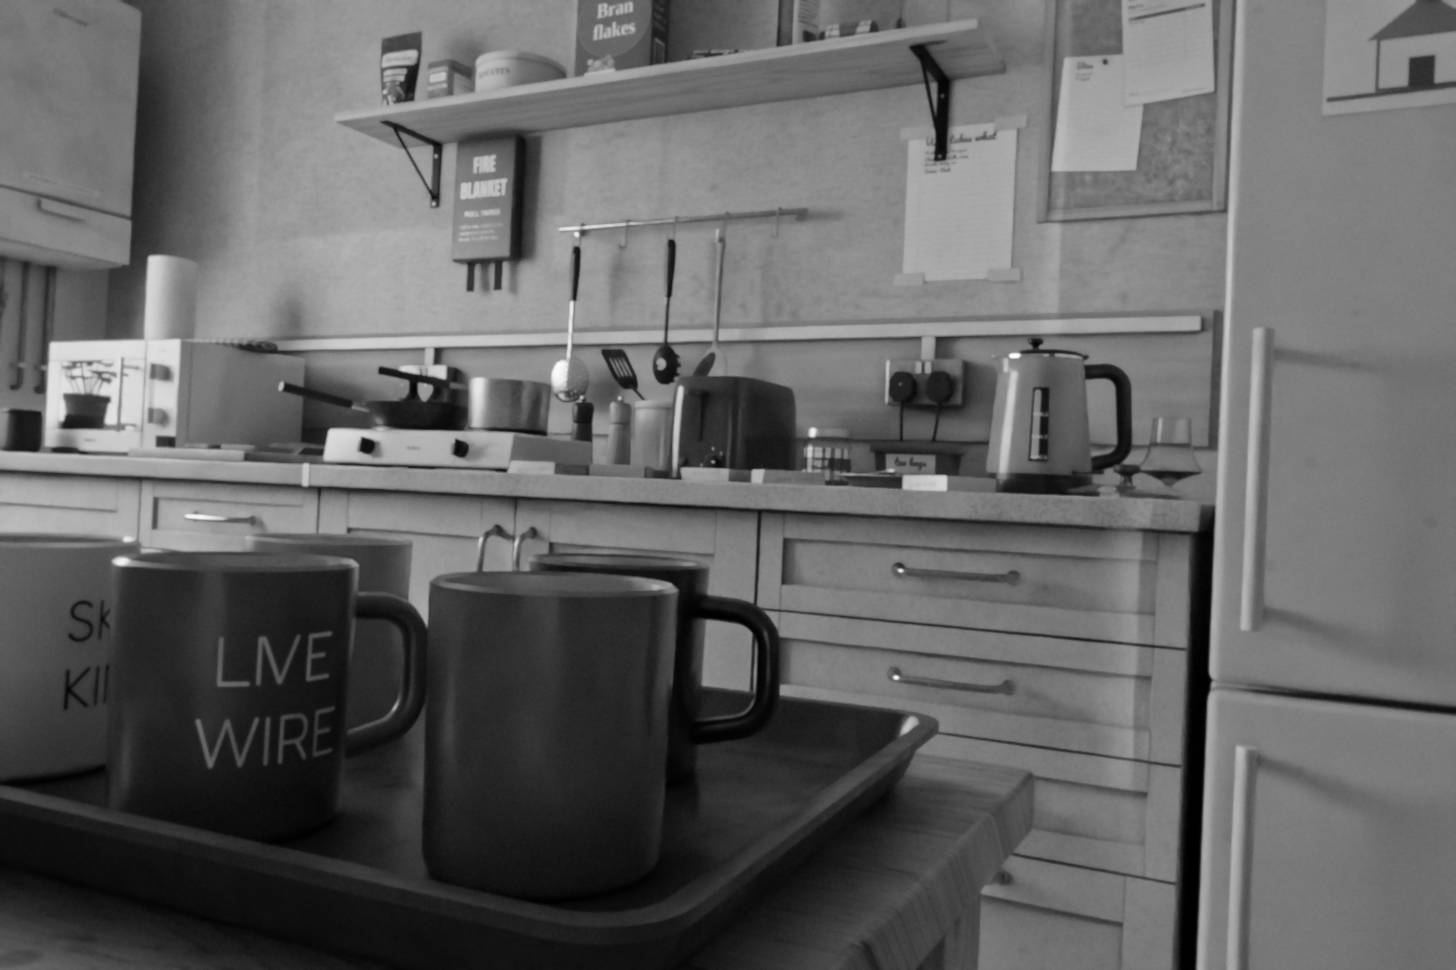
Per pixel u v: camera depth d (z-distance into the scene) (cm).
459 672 34.2
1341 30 129.2
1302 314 130.2
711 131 241.8
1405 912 123.8
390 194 282.1
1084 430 167.9
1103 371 171.1
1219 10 196.6
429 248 275.9
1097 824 146.8
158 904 33.0
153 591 36.8
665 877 36.8
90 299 325.4
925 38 199.3
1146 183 201.1
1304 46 130.9
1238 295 133.2
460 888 27.7
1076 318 205.3
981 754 153.1
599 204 254.0
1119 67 203.7
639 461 226.8
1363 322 127.4
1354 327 127.8
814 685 165.1
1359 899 125.8
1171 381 197.7
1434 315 124.3
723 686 170.8
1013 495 148.3
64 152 288.5
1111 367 171.1
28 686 43.6
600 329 251.3
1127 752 144.7
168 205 319.2
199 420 254.1
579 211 256.4
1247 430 132.4
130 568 37.2
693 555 174.7
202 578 36.7
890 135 223.7
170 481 227.8
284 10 300.9
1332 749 127.4
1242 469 132.5
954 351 215.2
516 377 261.3
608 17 238.3
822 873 39.1
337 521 207.1
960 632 154.9
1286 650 129.8
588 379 246.6
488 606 33.7
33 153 281.4
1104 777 145.9
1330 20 129.7
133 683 37.1
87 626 45.1
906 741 47.1
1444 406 123.7
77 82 290.9
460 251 266.3
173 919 32.5
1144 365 199.8
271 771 37.7
